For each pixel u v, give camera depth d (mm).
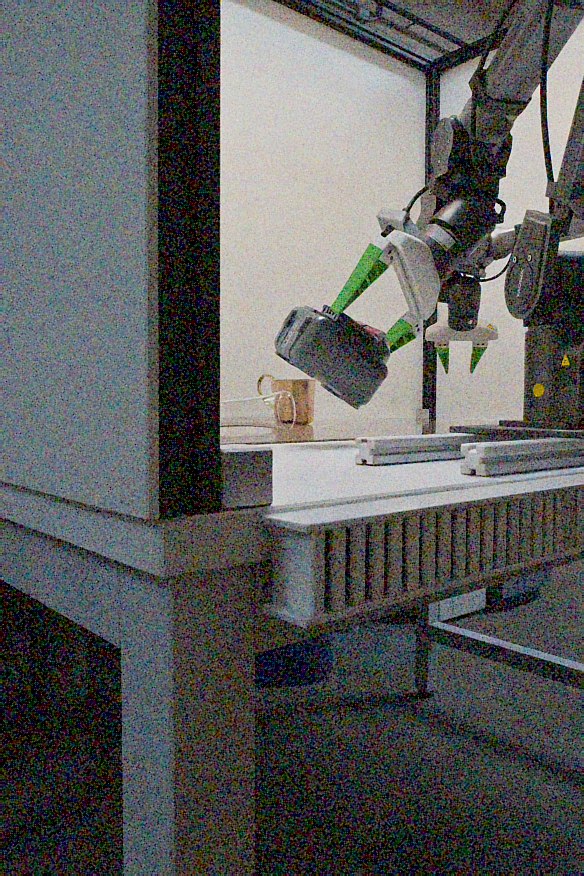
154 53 273
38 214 355
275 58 1682
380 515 321
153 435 279
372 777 1633
